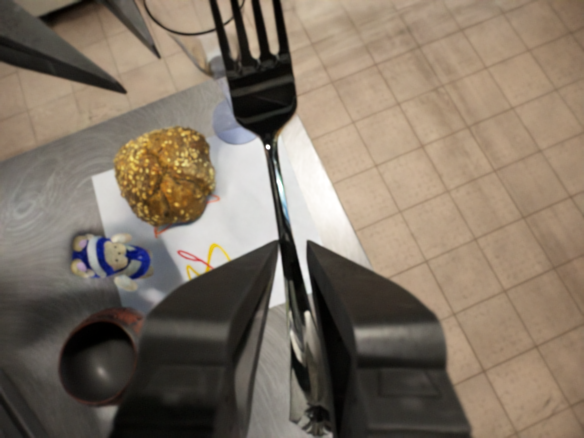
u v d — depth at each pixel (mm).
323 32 1474
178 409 62
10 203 382
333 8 1501
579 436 1102
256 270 103
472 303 1205
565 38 1433
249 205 373
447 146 1340
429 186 1305
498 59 1420
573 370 1147
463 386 1146
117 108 1421
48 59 120
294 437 321
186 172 350
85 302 355
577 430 1106
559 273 1219
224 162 386
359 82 1415
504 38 1441
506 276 1222
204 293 84
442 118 1367
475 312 1198
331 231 364
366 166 1331
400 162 1331
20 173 390
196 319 72
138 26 124
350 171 1328
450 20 1469
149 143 354
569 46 1424
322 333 111
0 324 353
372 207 1293
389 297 82
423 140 1348
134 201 346
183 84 1437
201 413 61
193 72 1449
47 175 389
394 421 60
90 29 1514
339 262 110
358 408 68
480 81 1399
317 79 1424
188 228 369
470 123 1359
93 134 399
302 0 1515
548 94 1377
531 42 1433
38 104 1436
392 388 66
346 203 1300
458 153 1332
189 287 87
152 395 64
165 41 1488
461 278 1225
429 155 1334
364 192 1308
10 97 1448
